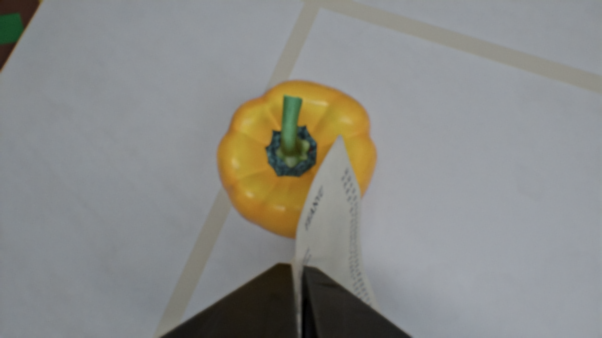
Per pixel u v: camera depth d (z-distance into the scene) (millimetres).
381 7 263
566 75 239
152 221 246
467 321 214
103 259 243
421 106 244
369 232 230
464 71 247
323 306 80
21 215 256
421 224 228
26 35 287
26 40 286
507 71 244
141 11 282
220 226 240
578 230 219
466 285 218
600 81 236
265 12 271
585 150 228
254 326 68
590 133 230
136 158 256
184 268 236
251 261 234
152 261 240
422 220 229
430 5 259
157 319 232
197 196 246
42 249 249
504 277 217
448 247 224
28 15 288
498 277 218
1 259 250
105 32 281
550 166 228
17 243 252
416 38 255
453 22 255
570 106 235
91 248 246
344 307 81
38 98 274
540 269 216
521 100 239
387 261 226
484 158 233
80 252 246
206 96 261
